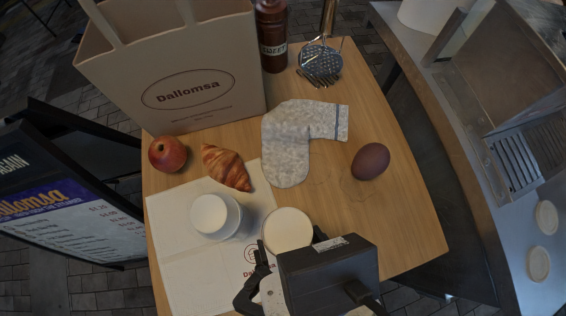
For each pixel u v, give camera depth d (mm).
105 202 457
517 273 249
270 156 410
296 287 125
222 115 415
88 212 472
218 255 352
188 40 244
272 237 268
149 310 921
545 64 192
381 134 437
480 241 326
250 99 393
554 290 231
